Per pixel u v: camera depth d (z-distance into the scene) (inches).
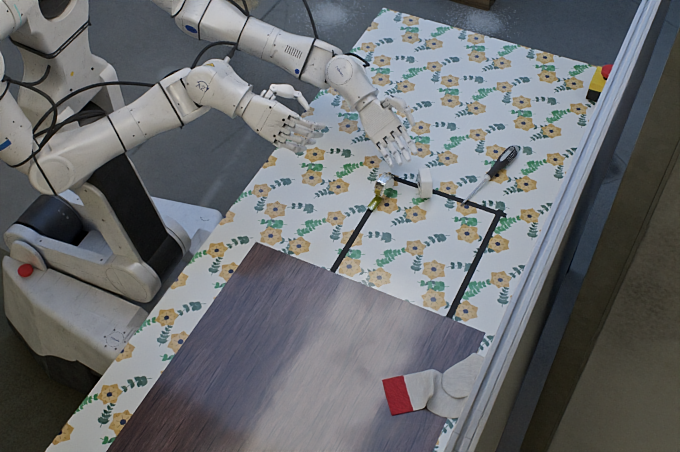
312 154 73.66
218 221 90.54
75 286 85.23
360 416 56.93
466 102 77.46
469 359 59.10
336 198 70.15
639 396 55.03
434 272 64.76
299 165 72.82
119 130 61.60
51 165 60.01
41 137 67.76
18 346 98.10
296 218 68.84
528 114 76.13
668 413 54.77
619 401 56.62
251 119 62.88
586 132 39.61
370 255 66.06
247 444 55.86
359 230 67.77
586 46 131.08
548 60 81.04
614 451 61.66
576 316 46.65
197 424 56.94
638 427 57.75
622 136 117.72
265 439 56.05
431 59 81.72
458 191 70.22
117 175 74.67
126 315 82.68
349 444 55.62
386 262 65.55
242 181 114.40
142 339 61.61
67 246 84.22
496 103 77.24
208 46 65.00
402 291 63.68
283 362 59.90
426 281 64.22
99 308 83.34
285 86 63.03
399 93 78.59
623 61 43.20
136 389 58.90
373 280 64.45
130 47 134.70
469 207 69.01
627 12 136.48
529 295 33.59
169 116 62.53
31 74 64.49
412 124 68.22
